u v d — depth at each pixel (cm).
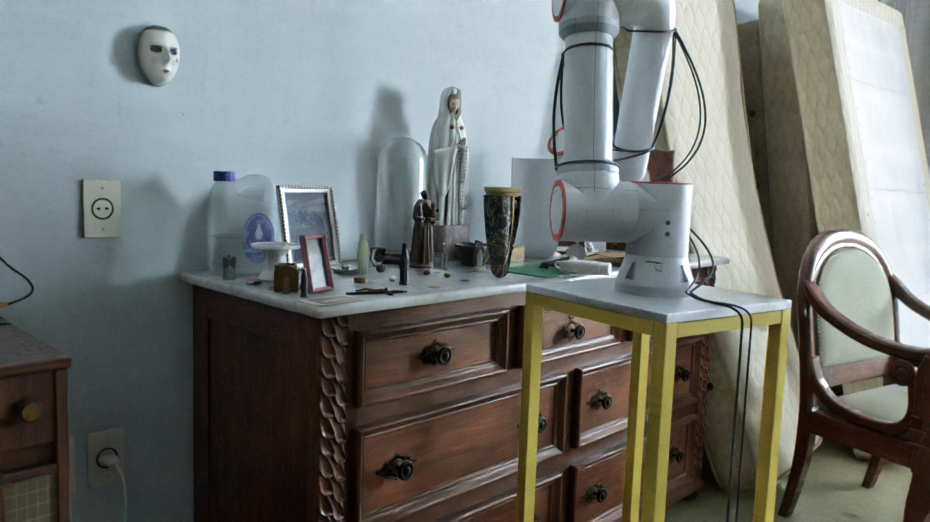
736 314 130.4
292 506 141.9
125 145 155.3
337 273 171.2
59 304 149.2
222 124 170.1
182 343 168.5
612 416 206.4
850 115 284.6
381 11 199.0
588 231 137.3
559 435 187.2
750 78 335.2
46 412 108.4
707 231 259.7
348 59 193.0
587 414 197.4
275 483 147.0
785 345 139.8
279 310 141.5
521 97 242.7
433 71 214.4
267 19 175.5
